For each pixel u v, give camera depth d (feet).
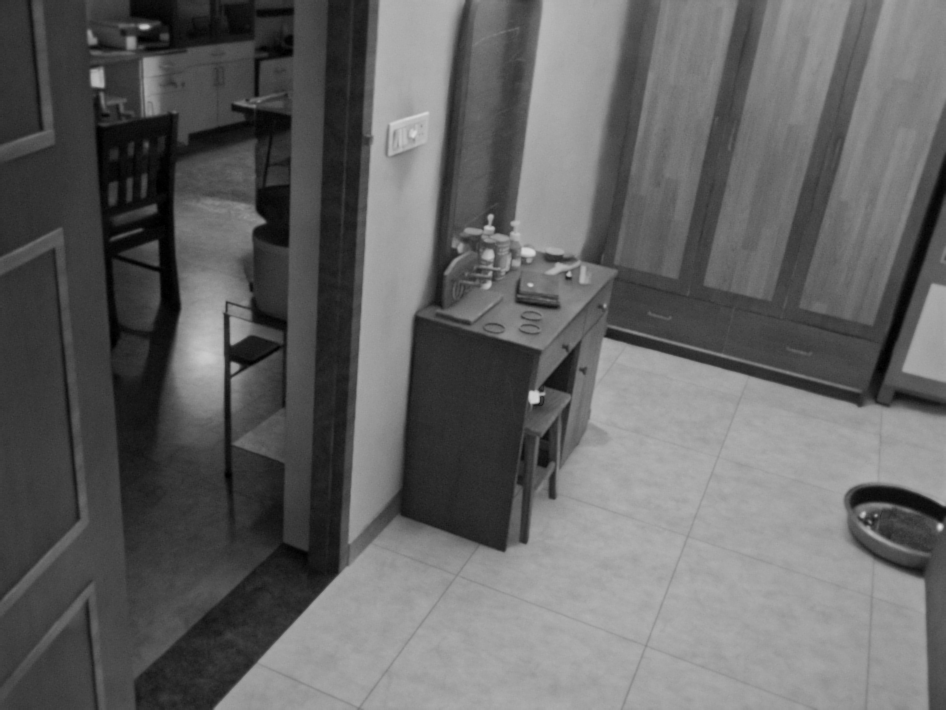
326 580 8.996
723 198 13.372
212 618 8.367
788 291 13.538
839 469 12.013
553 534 10.076
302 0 7.193
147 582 8.715
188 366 12.703
